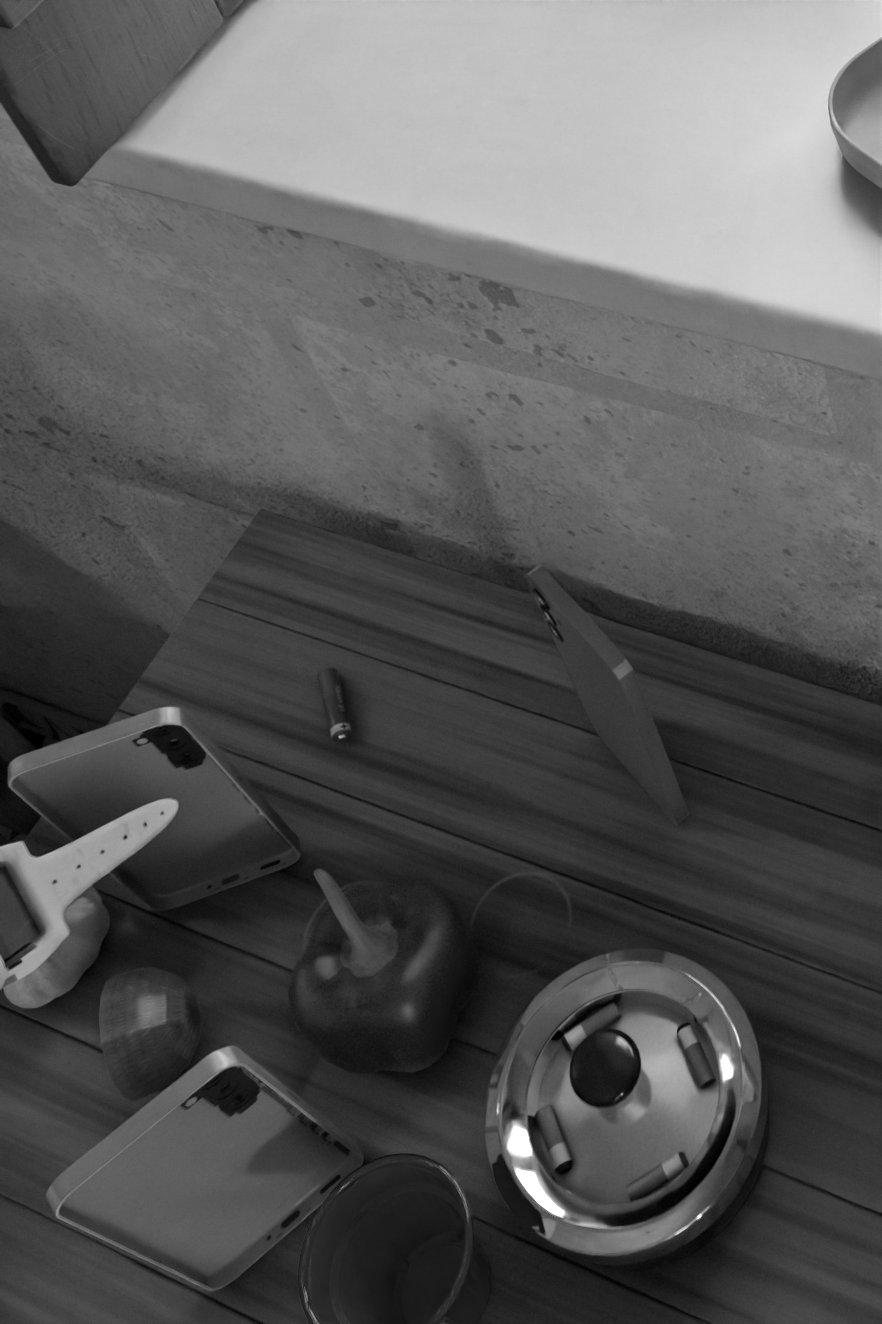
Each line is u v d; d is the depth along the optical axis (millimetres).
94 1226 624
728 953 796
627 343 740
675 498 834
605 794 855
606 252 670
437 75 753
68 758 724
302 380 894
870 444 730
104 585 1305
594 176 700
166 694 915
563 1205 674
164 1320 711
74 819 759
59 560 1299
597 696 796
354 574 957
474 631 926
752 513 815
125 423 1031
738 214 679
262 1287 716
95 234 852
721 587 892
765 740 868
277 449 974
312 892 833
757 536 832
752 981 787
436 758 876
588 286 675
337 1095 767
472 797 860
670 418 777
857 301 642
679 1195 673
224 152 729
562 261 671
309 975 742
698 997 725
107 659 1464
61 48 685
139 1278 723
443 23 778
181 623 944
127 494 1125
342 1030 725
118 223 834
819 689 885
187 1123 637
